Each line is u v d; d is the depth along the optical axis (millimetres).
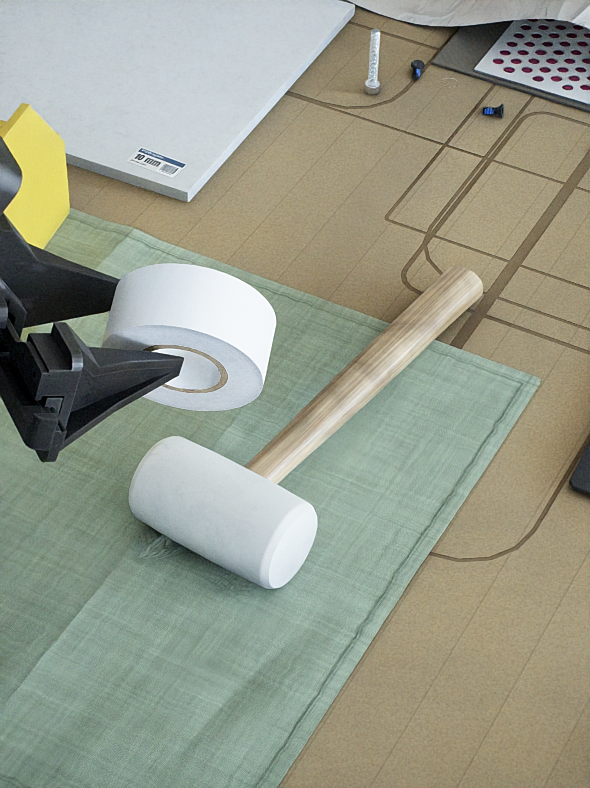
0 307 816
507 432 1204
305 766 1011
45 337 815
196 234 1351
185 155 1405
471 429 1205
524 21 1563
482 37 1547
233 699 1042
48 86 1469
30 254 883
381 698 1046
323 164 1417
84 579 1104
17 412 802
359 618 1085
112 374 853
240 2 1567
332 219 1367
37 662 1058
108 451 1182
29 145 1260
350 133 1448
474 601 1099
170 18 1546
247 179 1401
